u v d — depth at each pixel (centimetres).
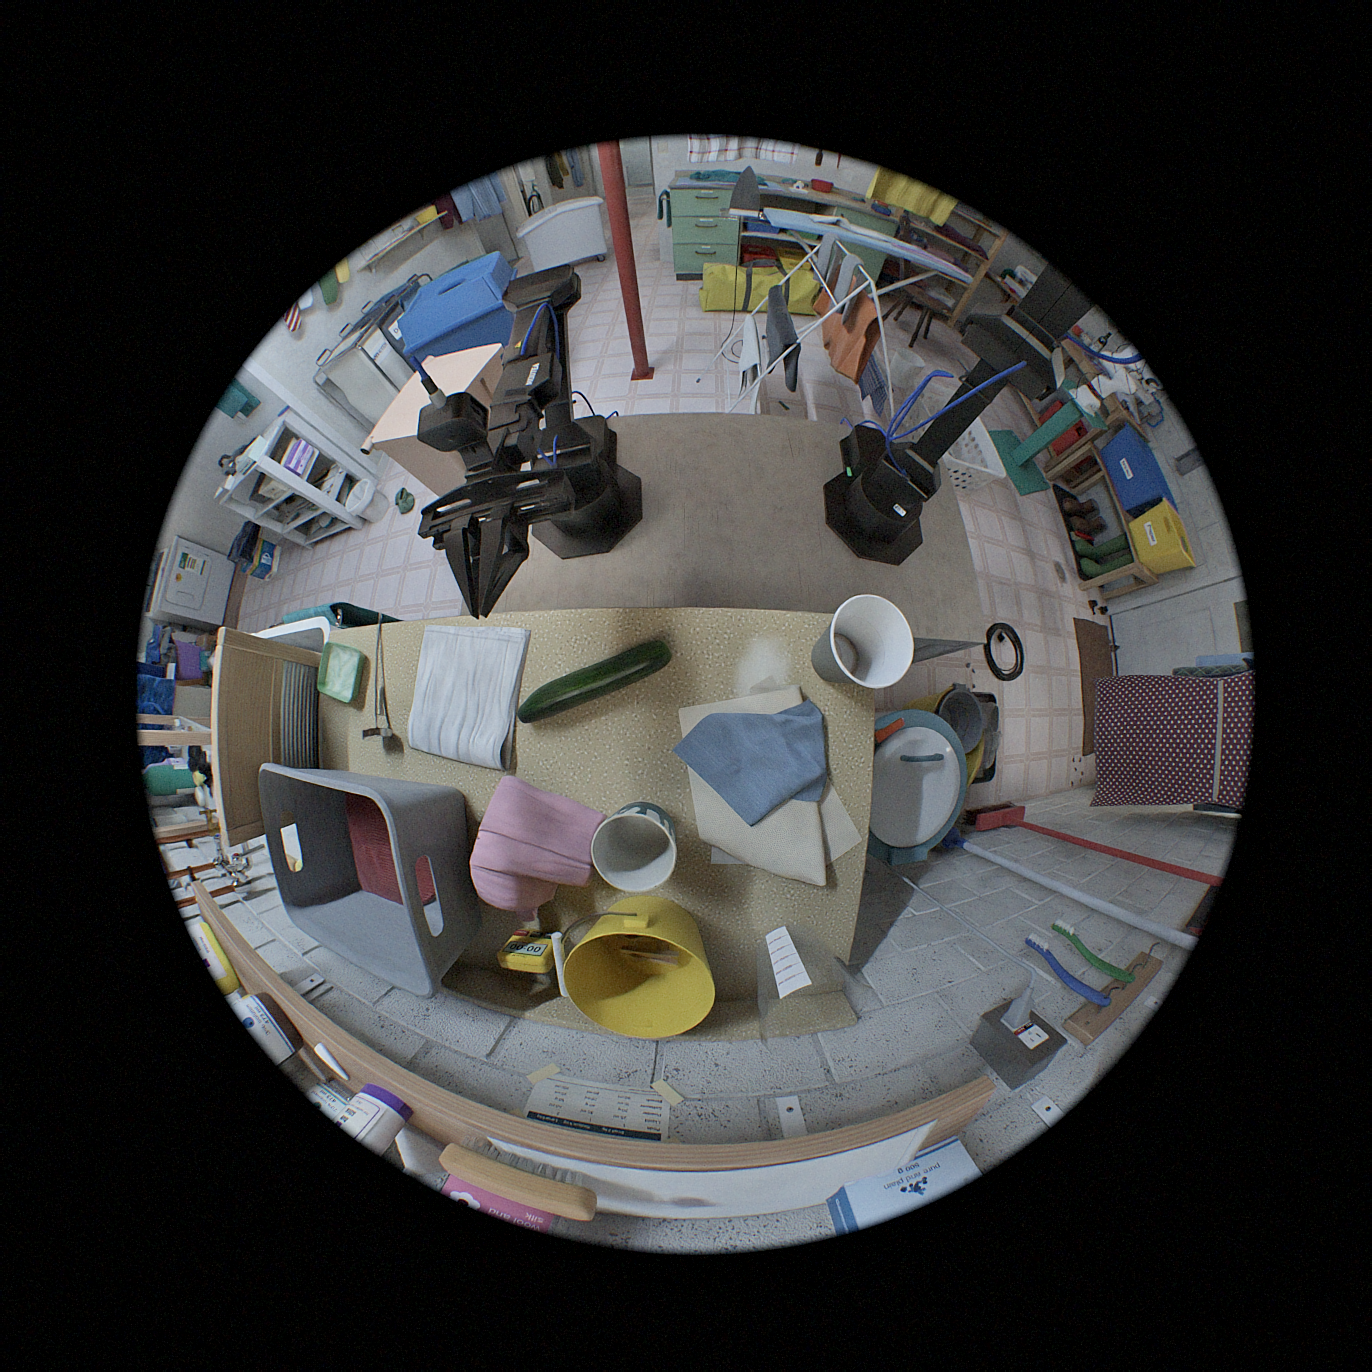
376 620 68.3
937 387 114.1
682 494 57.7
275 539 134.8
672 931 31.2
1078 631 130.5
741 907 39.6
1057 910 41.2
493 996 33.2
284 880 25.1
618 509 55.9
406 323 57.6
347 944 25.5
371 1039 17.4
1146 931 17.1
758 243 130.4
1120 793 67.2
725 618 42.0
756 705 40.4
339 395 81.4
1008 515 135.8
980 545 134.1
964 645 59.3
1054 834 68.8
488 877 30.6
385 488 138.1
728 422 58.9
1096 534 130.2
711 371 140.9
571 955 29.5
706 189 64.6
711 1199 6.8
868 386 101.3
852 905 39.5
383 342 70.8
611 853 34.4
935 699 106.3
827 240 50.0
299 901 26.6
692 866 40.1
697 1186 7.1
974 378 21.8
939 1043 23.8
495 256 58.4
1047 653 130.5
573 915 39.5
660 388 139.9
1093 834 67.0
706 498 57.6
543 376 25.6
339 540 136.4
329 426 85.4
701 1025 33.5
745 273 116.3
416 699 40.6
